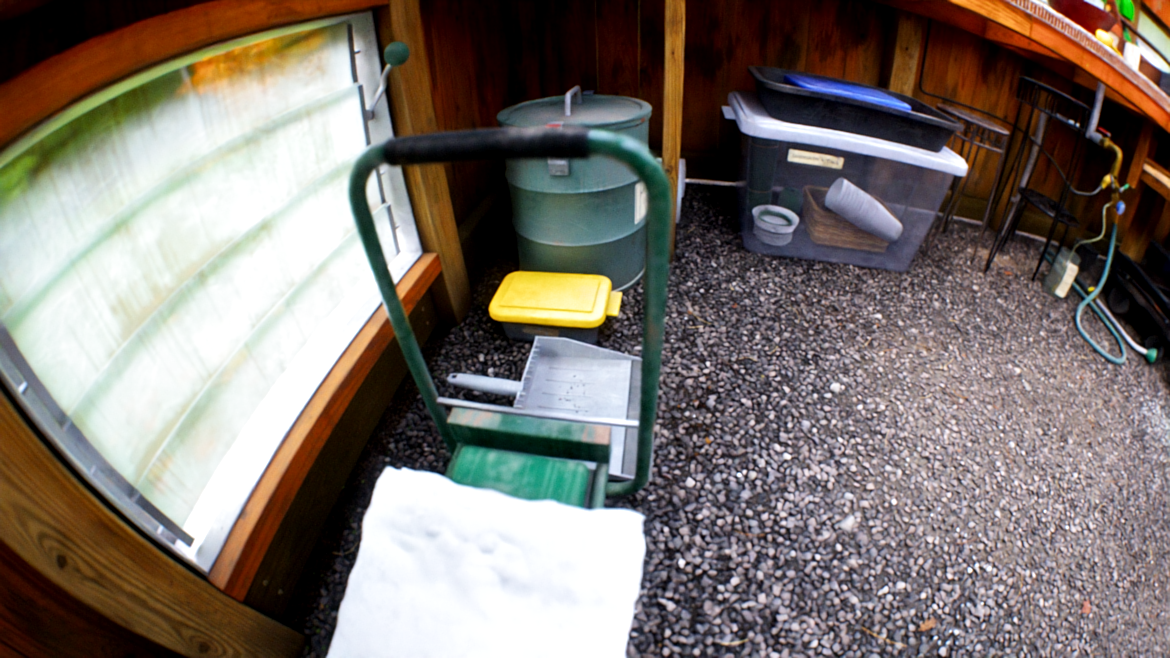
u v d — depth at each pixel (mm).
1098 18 410
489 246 1168
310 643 383
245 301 398
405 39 537
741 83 1232
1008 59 897
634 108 795
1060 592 327
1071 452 509
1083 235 1141
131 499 220
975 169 1199
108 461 200
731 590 463
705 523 540
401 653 275
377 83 550
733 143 1369
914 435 618
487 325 880
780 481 586
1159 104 368
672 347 818
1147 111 407
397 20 504
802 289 949
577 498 415
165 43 181
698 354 794
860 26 1017
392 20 494
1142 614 200
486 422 467
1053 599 324
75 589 106
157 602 187
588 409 695
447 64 827
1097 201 1054
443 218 761
